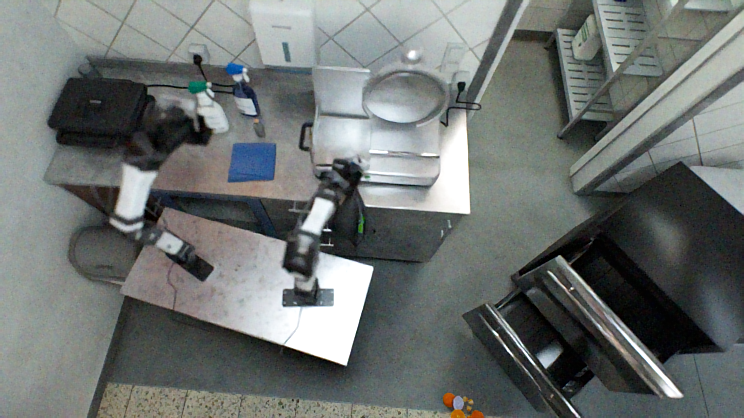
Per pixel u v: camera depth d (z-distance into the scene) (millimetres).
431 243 1904
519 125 2739
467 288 2272
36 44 1441
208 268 1451
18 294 1456
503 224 2437
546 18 2863
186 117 1076
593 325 1392
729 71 1499
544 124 2748
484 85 1673
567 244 1726
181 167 1547
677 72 1754
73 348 1771
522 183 2556
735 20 1491
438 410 2016
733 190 1909
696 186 1590
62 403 1731
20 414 1511
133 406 1991
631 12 2331
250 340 2130
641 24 2293
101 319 1952
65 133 1531
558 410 1619
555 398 1654
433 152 1491
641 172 2223
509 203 2496
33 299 1526
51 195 1571
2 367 1415
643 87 2308
